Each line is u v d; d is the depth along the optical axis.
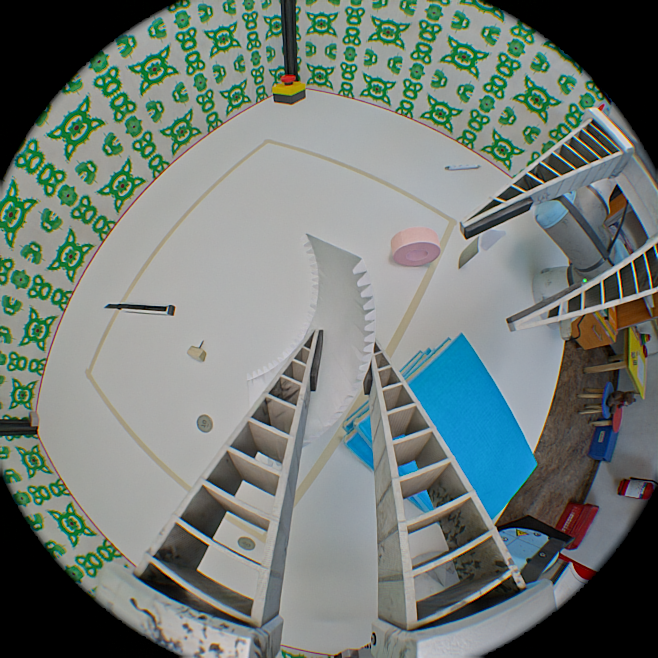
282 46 0.306
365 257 0.329
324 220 0.341
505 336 0.314
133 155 0.268
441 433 0.193
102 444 0.238
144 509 0.221
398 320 0.310
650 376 0.630
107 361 0.272
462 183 0.386
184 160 0.374
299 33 0.267
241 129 0.401
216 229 0.331
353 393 0.080
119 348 0.279
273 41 0.273
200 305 0.302
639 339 0.697
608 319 0.781
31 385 0.207
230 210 0.340
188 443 0.258
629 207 0.303
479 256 0.344
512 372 0.301
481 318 0.318
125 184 0.296
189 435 0.261
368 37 0.244
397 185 0.368
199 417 0.266
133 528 0.205
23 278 0.149
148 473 0.239
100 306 0.292
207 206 0.342
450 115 0.370
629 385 0.889
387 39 0.235
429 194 0.368
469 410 0.199
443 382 0.204
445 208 0.363
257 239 0.328
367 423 0.194
